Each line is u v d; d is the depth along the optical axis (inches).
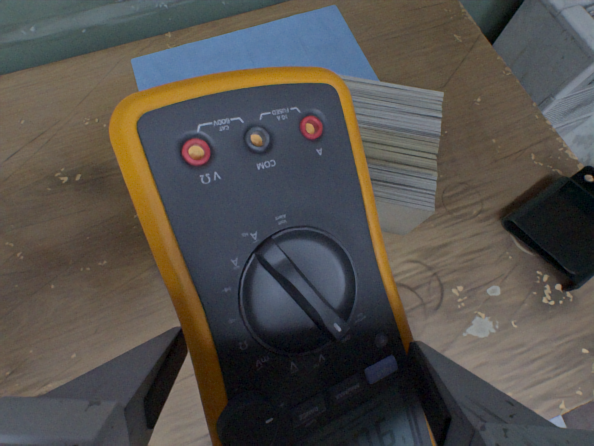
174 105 3.77
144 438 3.68
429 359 4.27
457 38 22.47
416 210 14.34
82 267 17.04
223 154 3.95
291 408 4.19
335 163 4.49
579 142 55.46
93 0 20.01
